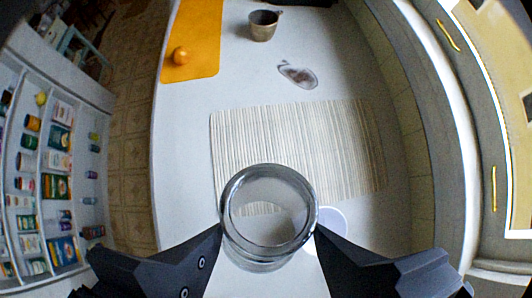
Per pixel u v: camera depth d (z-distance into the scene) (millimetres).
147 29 1559
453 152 194
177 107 397
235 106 399
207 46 428
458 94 196
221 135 382
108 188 1226
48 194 584
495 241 96
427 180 304
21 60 271
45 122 647
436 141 264
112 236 1145
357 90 414
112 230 1157
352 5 455
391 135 394
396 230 348
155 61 1460
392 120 402
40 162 595
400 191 367
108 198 1210
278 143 381
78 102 918
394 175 374
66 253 598
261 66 420
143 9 1642
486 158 157
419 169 332
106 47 1532
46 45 444
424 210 307
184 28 444
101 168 1184
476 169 169
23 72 314
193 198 360
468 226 150
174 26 447
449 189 227
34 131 541
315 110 396
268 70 418
